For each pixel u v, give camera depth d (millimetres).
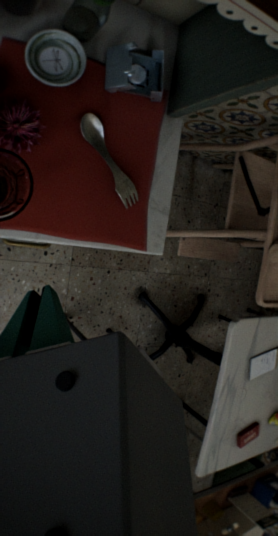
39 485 74
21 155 477
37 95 470
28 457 81
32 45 434
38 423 87
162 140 582
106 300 1594
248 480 1192
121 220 570
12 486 76
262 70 377
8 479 78
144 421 90
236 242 1534
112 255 1569
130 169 562
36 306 171
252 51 392
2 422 92
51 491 72
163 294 1740
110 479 69
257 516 1033
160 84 561
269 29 273
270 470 1260
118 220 568
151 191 589
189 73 519
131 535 60
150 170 580
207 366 1984
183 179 1681
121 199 555
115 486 68
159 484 84
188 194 1710
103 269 1560
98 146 526
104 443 76
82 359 96
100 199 547
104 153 530
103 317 1601
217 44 456
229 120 1088
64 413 86
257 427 1108
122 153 551
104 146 530
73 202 527
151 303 1646
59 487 72
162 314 1654
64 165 510
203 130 1252
